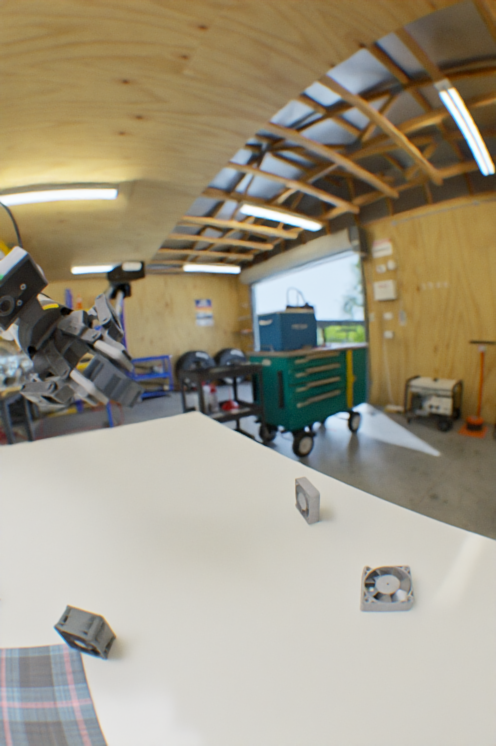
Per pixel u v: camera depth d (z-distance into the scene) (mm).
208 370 2392
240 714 81
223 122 1316
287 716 77
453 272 2394
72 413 4352
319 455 2299
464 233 2148
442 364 2710
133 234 3075
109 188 1840
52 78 568
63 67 530
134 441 663
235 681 112
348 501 351
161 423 817
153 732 58
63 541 265
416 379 2931
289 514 341
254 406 2303
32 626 123
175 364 5851
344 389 2500
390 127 1235
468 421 2151
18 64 357
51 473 459
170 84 901
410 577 177
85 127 1062
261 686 107
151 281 5408
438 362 2754
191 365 5563
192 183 2105
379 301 3373
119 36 472
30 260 180
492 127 1073
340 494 373
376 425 2840
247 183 3075
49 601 163
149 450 602
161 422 827
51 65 479
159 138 1390
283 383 2180
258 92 1041
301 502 335
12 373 2565
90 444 639
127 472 488
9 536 243
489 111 901
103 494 400
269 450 570
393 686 82
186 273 5920
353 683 96
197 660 132
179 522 335
